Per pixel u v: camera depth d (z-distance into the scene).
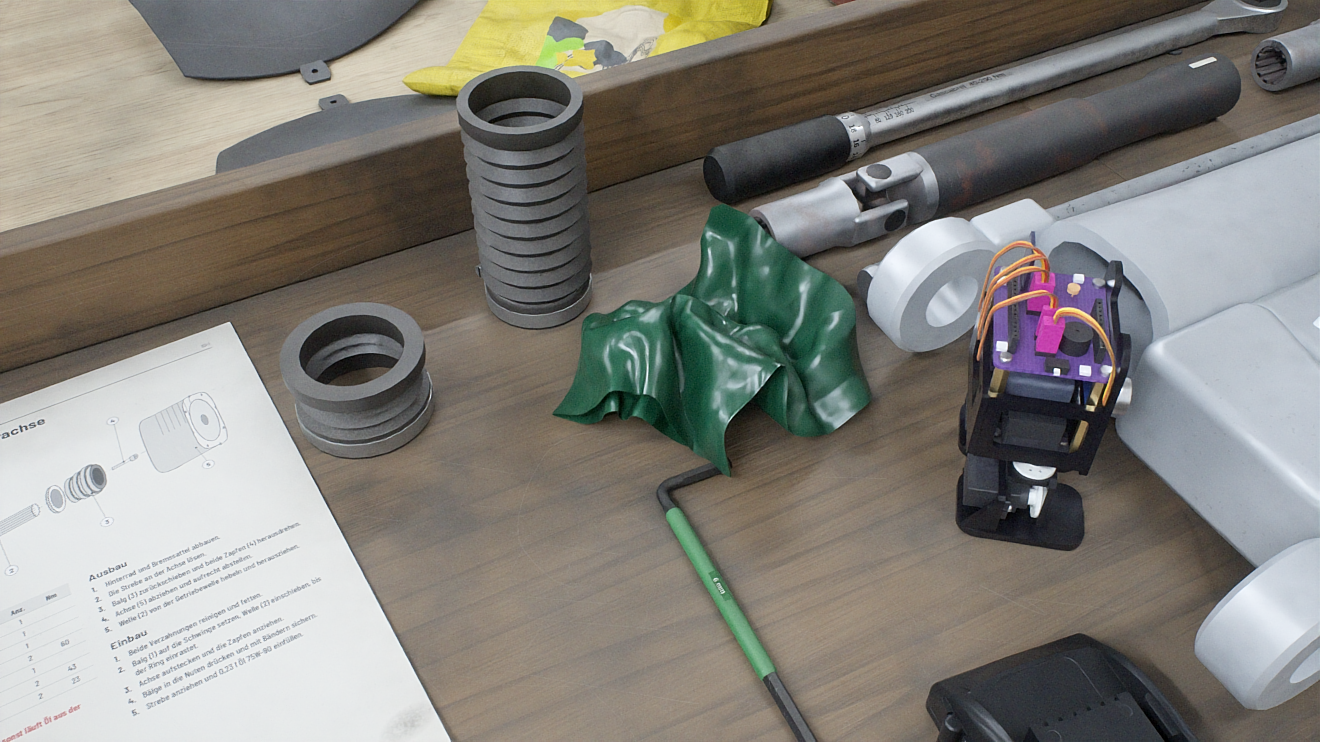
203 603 0.502
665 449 0.565
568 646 0.489
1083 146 0.700
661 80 0.679
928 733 0.461
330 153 0.618
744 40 0.699
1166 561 0.519
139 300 0.610
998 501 0.510
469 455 0.563
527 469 0.556
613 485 0.549
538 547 0.524
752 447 0.566
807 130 0.697
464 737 0.460
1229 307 0.534
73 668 0.481
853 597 0.506
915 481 0.551
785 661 0.484
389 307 0.574
